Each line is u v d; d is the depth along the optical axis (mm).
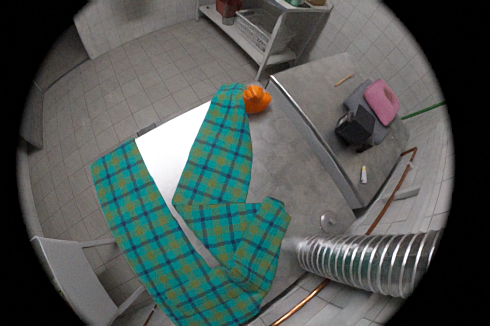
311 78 664
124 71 1647
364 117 490
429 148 533
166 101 1610
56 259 455
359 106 498
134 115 1522
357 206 576
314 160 553
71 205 1193
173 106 1606
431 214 288
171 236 423
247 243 438
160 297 369
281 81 628
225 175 489
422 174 462
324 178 540
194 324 356
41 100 1326
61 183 1221
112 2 1158
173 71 1726
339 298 324
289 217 456
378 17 850
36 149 1230
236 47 1966
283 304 441
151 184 452
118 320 923
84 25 1162
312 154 558
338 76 706
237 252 427
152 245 408
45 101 1388
